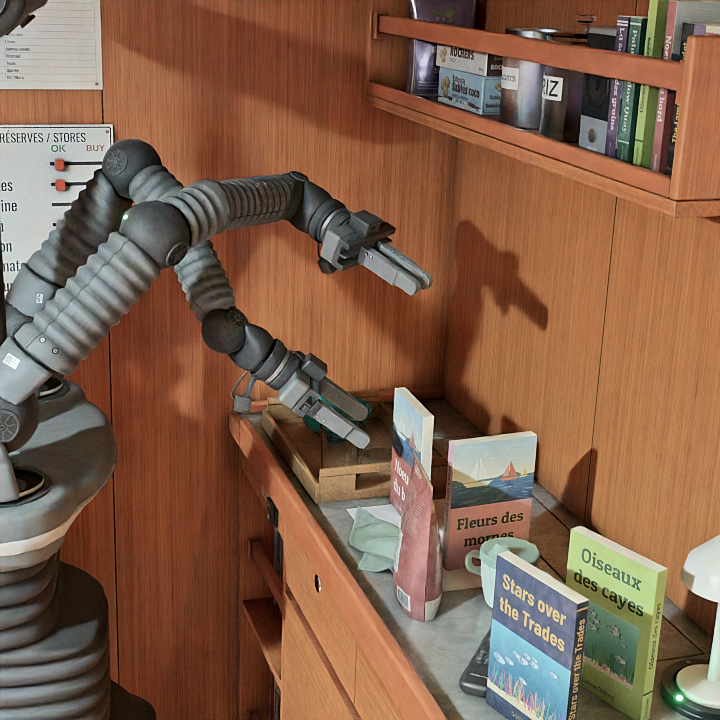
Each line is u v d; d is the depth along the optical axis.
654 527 1.794
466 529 1.810
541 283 2.090
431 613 1.683
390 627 1.663
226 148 2.260
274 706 2.574
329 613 1.891
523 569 1.405
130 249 1.611
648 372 1.782
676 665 1.568
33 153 2.151
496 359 2.285
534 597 1.394
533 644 1.408
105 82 2.159
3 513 1.590
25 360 1.579
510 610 1.434
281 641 2.386
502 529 1.835
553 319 2.056
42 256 1.949
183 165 2.246
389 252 1.826
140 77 2.175
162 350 2.340
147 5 2.142
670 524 1.753
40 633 1.811
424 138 2.374
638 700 1.467
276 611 2.494
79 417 1.922
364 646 1.662
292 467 2.151
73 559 2.413
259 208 1.775
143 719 2.054
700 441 1.668
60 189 2.167
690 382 1.681
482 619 1.692
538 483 2.142
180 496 2.443
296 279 2.380
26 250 2.197
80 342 1.609
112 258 1.611
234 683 2.613
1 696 1.814
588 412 1.961
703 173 1.312
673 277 1.705
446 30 1.905
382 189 2.379
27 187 2.165
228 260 2.326
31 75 2.115
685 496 1.711
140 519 2.431
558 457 2.071
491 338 2.301
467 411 2.433
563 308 2.020
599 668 1.511
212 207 1.683
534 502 2.066
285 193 1.834
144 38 2.157
